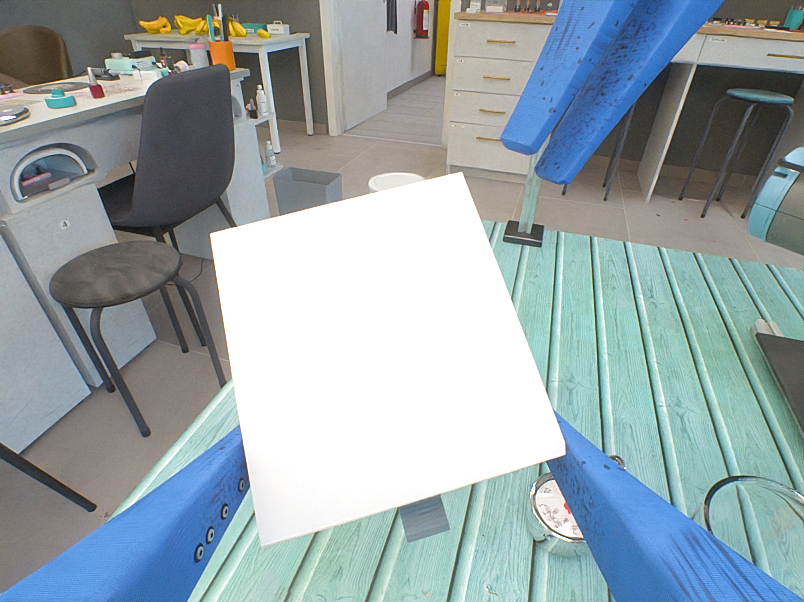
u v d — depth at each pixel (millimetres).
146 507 84
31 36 2792
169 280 1115
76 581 65
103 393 1380
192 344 1577
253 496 108
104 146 1279
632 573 77
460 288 126
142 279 1086
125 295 1035
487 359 119
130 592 67
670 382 453
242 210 1881
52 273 1165
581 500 101
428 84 5769
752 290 596
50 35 2777
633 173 3134
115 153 1317
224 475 102
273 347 120
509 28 2405
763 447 388
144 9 3653
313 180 2108
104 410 1326
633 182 2986
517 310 549
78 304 1014
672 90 2574
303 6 3243
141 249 1206
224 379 1392
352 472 110
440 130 3941
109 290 1045
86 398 1362
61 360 1239
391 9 4352
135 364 1488
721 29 2103
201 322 1245
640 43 118
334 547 314
